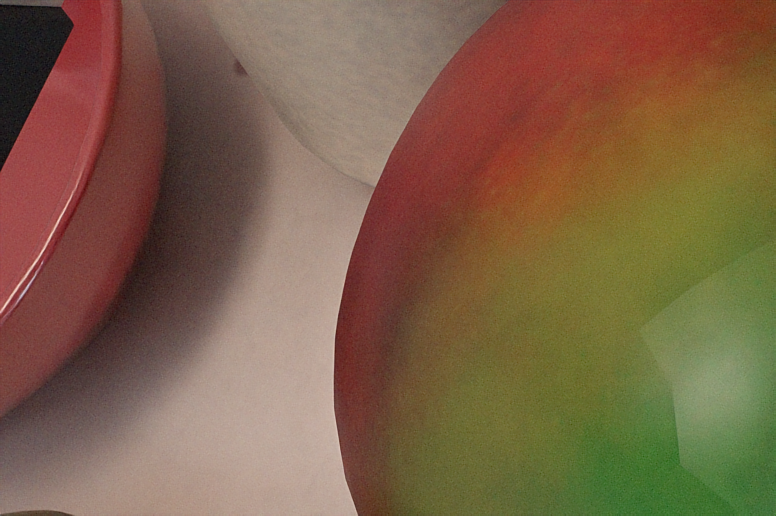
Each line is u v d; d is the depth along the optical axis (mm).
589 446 92
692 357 90
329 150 185
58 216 188
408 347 108
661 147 97
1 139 96
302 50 165
